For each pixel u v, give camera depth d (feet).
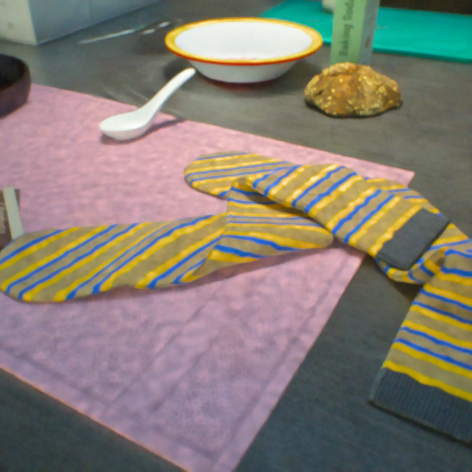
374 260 1.370
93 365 1.074
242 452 0.916
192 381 1.040
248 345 1.116
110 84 2.439
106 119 1.937
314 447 0.938
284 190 1.468
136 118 1.988
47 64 2.679
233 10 3.593
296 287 1.264
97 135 1.955
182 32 2.589
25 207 1.556
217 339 1.130
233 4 3.738
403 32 3.005
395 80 2.462
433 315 1.172
